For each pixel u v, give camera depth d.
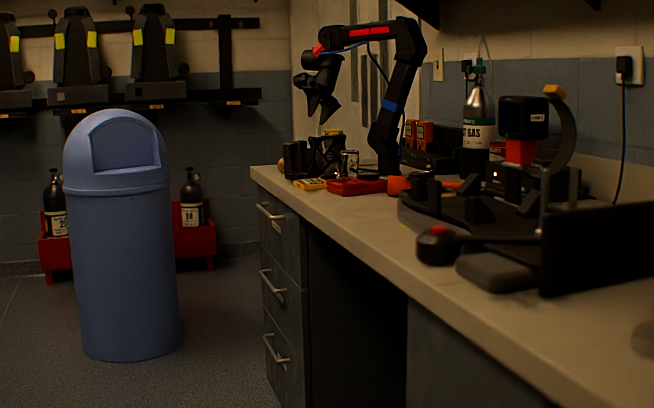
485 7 1.847
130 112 2.578
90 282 2.505
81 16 3.395
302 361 1.678
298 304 1.670
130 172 2.452
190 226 3.811
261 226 2.063
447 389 0.876
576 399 0.571
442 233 0.965
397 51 1.654
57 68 3.379
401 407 1.787
